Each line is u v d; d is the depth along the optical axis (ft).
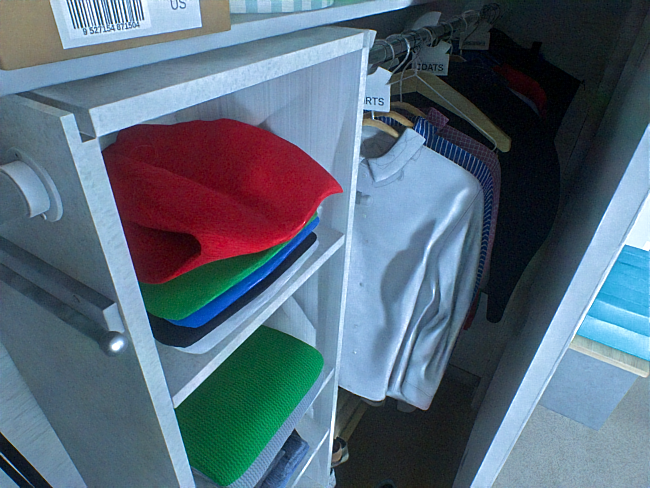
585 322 6.088
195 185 1.518
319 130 2.009
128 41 0.989
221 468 1.949
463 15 3.370
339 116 1.916
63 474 2.760
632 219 1.678
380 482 5.750
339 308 2.549
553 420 6.780
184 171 1.877
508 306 6.132
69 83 0.965
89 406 1.754
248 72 1.188
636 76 2.486
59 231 1.049
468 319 5.430
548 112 4.049
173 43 1.182
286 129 2.108
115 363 1.313
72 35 0.880
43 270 1.166
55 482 2.724
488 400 5.057
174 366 1.501
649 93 1.745
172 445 1.478
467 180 2.356
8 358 2.179
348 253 2.346
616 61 3.817
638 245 9.007
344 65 1.786
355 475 5.968
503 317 6.266
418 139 2.419
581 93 4.439
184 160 1.925
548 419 6.791
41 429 2.497
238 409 2.160
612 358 5.908
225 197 1.649
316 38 1.534
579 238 2.229
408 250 2.871
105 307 1.059
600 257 1.809
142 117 0.944
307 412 3.349
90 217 0.925
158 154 2.005
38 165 0.922
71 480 2.838
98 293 1.100
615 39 4.088
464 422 6.696
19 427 2.367
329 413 3.184
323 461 3.607
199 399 2.217
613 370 6.014
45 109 0.824
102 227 0.949
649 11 3.365
